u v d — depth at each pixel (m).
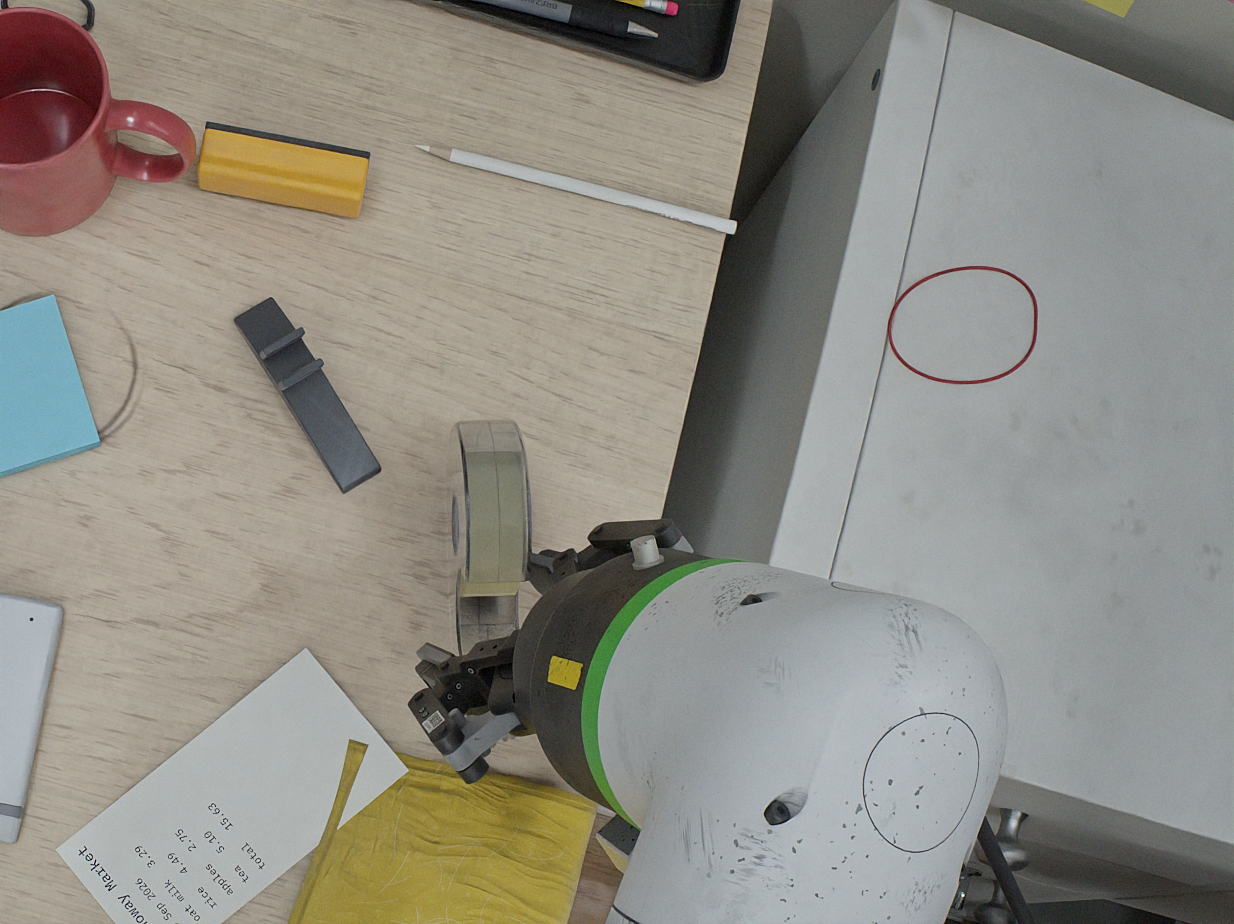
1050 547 0.981
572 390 1.004
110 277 1.017
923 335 1.005
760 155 1.396
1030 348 1.002
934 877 0.591
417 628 0.980
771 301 1.203
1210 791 0.953
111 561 0.987
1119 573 0.978
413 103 1.036
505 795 0.959
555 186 1.022
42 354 0.998
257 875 0.953
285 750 0.965
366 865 0.953
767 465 1.061
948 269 1.011
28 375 0.996
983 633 0.972
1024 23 1.100
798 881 0.584
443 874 0.953
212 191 1.027
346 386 1.005
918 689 0.583
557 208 1.024
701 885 0.598
